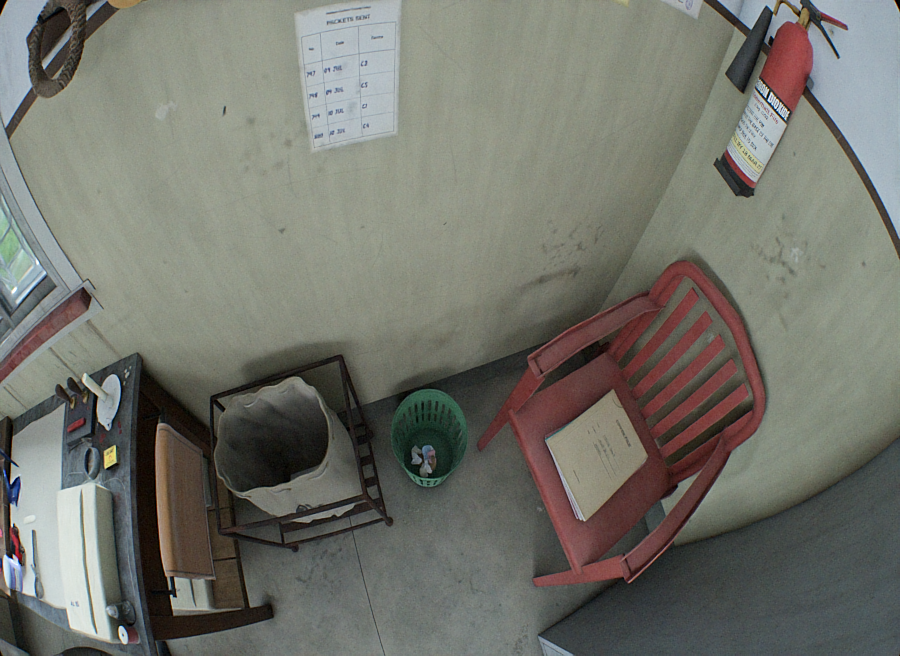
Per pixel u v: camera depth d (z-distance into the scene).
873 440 0.240
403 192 0.612
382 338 0.946
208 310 0.609
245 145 0.415
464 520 1.207
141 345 0.568
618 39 0.471
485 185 0.668
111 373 0.532
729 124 0.582
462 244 0.780
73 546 0.279
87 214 0.302
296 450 1.081
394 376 1.139
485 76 0.484
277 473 1.022
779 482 0.565
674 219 0.877
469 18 0.401
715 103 0.602
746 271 0.648
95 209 0.310
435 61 0.441
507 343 1.268
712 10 0.410
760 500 0.634
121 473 0.443
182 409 0.778
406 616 1.030
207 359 0.714
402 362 1.088
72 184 0.248
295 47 0.347
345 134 0.480
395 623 1.014
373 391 1.167
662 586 0.785
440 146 0.564
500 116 0.553
